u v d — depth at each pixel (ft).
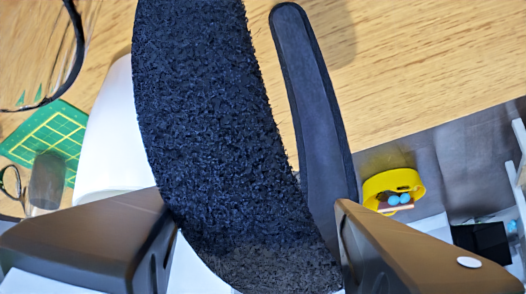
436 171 7.695
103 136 0.551
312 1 0.640
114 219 0.225
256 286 0.309
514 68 0.836
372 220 0.306
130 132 0.552
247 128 0.236
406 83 0.878
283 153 0.246
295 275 0.294
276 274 0.289
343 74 0.833
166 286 0.269
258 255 0.273
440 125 5.956
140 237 0.205
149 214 0.248
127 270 0.166
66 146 0.963
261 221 0.254
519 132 5.860
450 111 1.006
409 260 0.222
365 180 7.674
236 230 0.265
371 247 0.255
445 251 0.242
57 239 0.176
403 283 0.196
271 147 0.240
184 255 8.143
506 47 0.763
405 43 0.751
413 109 0.983
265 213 0.254
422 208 9.934
